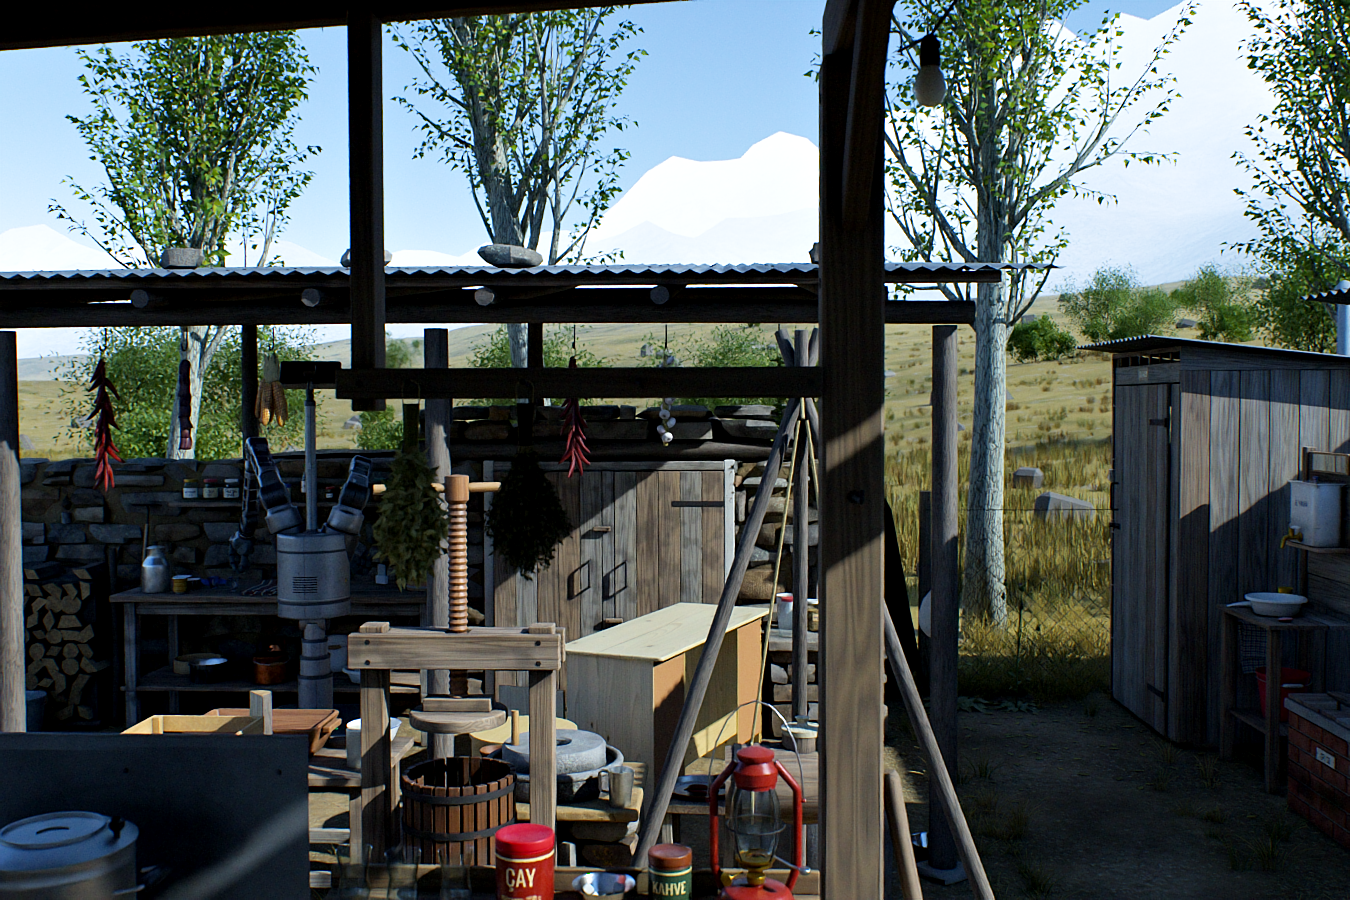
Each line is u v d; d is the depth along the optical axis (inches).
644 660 220.04
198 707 298.24
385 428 1478.75
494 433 292.90
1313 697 223.62
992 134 386.53
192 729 158.83
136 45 393.37
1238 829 215.37
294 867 82.90
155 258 407.48
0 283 188.36
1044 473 972.29
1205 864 199.12
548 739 145.61
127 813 83.29
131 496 298.22
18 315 197.05
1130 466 292.62
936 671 192.77
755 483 290.44
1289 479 262.04
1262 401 261.73
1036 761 256.55
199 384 411.25
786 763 145.00
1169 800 231.17
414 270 188.98
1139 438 286.06
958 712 297.34
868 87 70.79
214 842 83.08
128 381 1346.52
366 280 81.21
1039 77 392.73
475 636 144.22
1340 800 207.64
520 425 77.44
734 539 293.95
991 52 386.79
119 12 83.30
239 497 298.17
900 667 142.36
